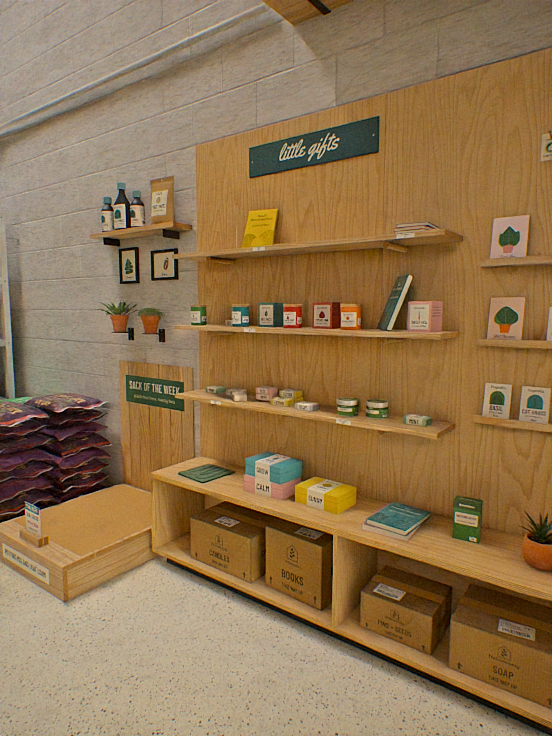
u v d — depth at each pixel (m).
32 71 3.263
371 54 1.878
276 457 2.126
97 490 3.041
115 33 2.739
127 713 1.517
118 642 1.839
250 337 2.329
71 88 3.025
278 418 2.273
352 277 1.986
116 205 2.713
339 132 1.956
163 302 2.700
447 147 1.724
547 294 1.581
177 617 1.988
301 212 2.101
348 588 1.844
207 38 2.350
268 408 2.054
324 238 2.046
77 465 2.881
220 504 2.403
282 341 2.220
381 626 1.741
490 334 1.663
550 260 1.502
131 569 2.354
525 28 1.570
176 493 2.461
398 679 1.657
